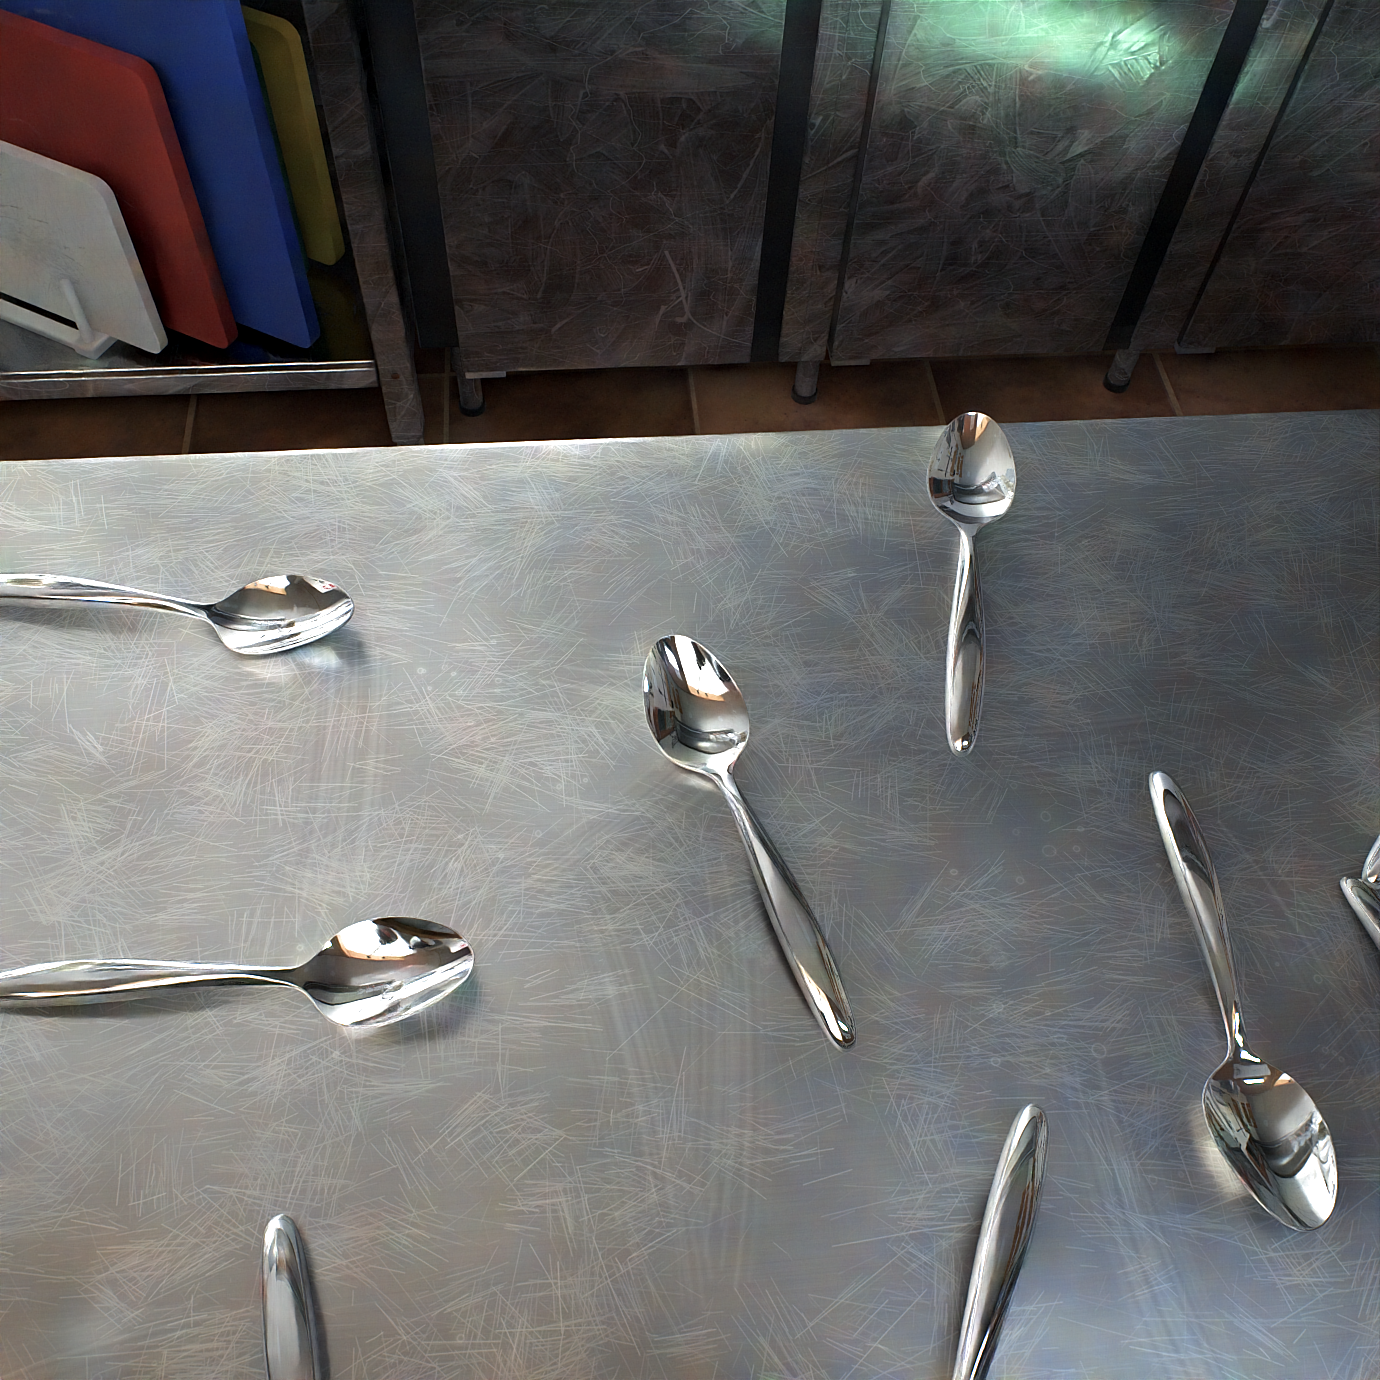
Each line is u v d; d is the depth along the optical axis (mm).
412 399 1611
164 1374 344
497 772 446
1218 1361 355
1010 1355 354
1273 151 1432
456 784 443
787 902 411
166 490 509
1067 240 1506
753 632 483
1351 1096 396
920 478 528
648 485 520
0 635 469
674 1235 367
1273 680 480
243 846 427
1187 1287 365
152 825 430
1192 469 536
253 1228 364
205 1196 368
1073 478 531
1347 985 416
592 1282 360
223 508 505
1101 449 540
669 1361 350
